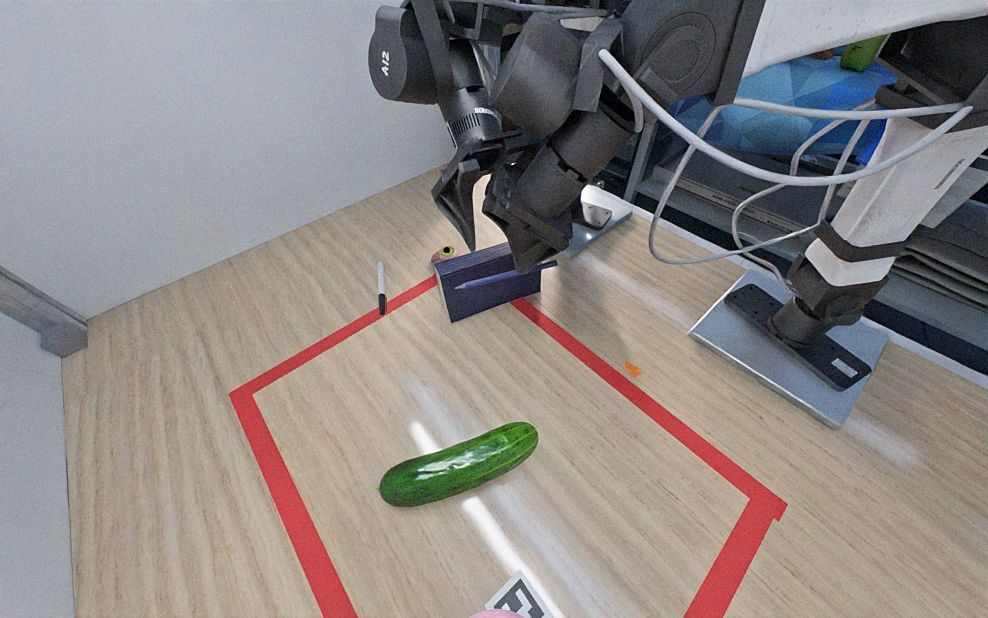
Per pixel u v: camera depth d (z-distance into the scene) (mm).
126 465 457
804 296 455
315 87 650
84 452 470
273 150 664
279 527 406
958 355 1309
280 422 489
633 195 1511
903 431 454
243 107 598
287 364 549
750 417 472
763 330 538
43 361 534
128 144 534
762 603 350
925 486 412
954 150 287
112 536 406
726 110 1029
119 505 427
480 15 319
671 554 378
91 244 571
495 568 375
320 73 643
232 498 428
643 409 484
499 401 498
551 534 393
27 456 421
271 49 579
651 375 517
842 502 405
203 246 679
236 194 665
